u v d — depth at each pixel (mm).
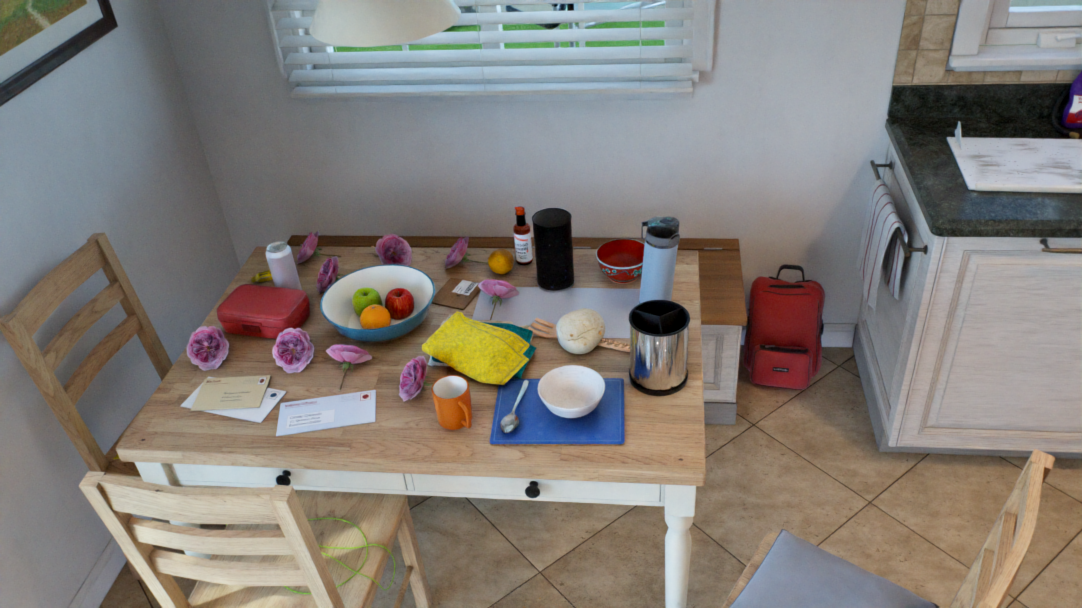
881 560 2547
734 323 2739
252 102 3014
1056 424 2639
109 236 2622
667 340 1938
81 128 2488
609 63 2839
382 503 2227
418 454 1927
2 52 2176
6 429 2224
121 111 2668
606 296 2354
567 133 2949
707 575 2542
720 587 2507
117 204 2657
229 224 3322
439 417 1970
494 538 2696
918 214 2488
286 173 3163
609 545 2648
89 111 2521
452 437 1963
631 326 1973
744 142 2897
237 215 3294
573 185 3061
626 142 2944
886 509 2693
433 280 2468
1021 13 2636
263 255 2630
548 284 2369
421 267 2525
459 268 2509
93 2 2516
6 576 2234
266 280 2508
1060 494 2699
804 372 3045
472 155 3037
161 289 2898
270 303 2293
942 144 2607
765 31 2679
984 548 1705
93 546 2575
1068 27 2645
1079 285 2356
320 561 1747
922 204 2381
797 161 2915
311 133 3058
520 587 2548
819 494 2756
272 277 2393
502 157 3029
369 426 2008
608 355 2158
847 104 2783
